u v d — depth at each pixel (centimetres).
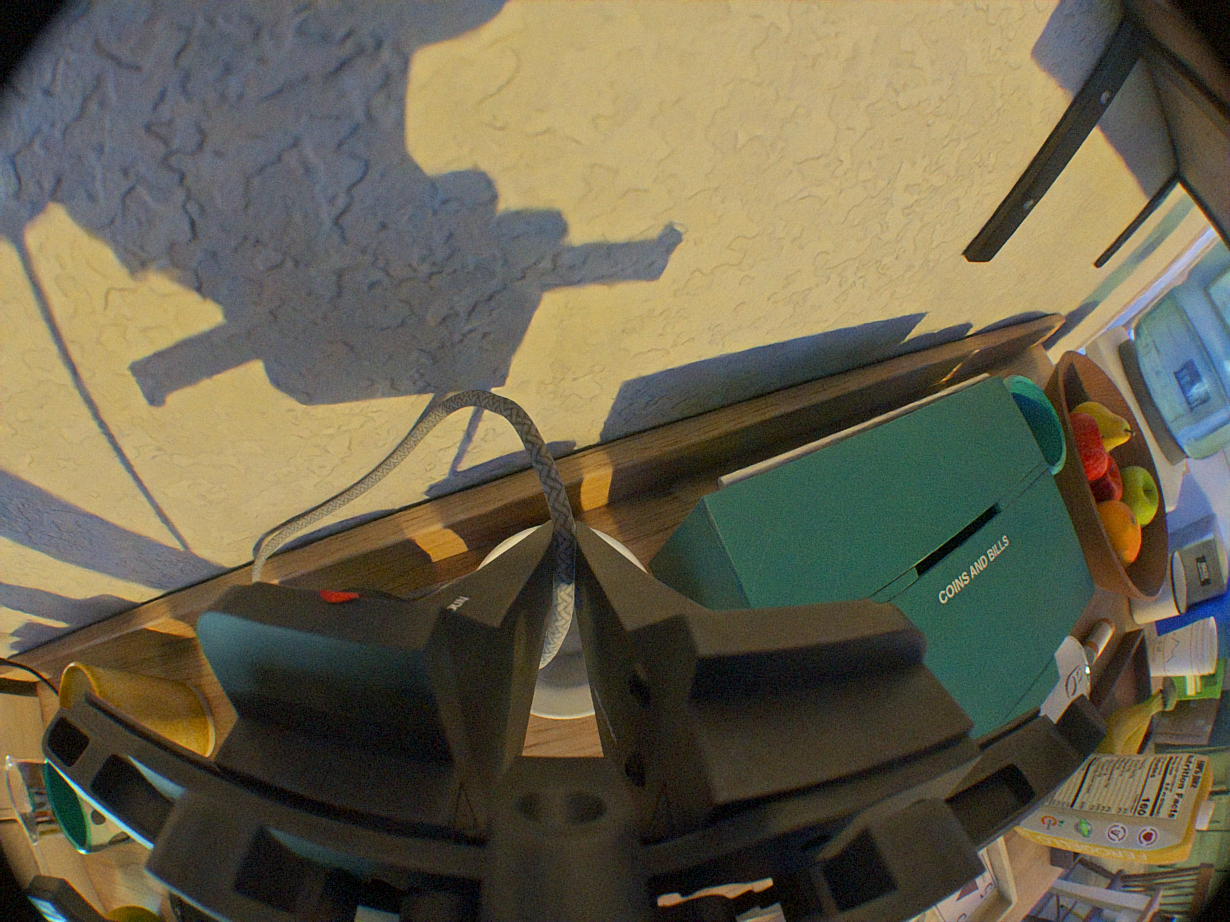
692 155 9.0
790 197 11.2
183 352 7.1
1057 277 25.4
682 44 6.0
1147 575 21.2
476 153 7.1
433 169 7.1
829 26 5.7
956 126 8.8
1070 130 7.7
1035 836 15.1
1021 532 15.5
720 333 17.5
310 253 7.3
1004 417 18.2
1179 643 20.0
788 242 13.3
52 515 6.9
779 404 24.9
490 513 21.4
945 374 33.1
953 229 14.9
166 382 7.4
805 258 14.4
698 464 27.5
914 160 10.4
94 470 7.4
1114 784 10.9
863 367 27.0
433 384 13.6
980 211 13.8
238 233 5.8
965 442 17.1
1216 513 79.6
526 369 15.0
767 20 5.5
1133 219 17.5
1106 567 20.7
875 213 12.8
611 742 6.8
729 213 11.3
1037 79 6.1
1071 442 23.2
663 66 6.4
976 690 12.5
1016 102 7.4
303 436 12.6
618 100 7.0
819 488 15.3
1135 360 33.0
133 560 12.4
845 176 10.7
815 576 14.0
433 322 11.1
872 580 14.1
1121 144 8.4
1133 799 8.4
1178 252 39.7
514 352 13.9
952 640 13.4
